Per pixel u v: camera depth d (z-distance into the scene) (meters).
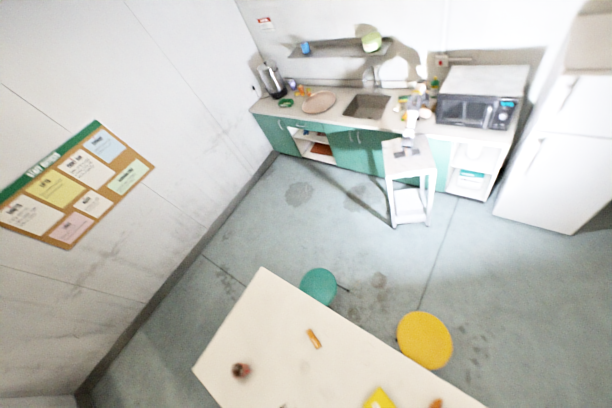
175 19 2.277
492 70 1.766
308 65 2.843
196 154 2.800
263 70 2.799
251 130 3.337
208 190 3.054
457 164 2.171
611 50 1.210
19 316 1.973
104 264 2.357
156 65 2.256
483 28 1.742
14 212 1.794
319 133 3.042
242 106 3.118
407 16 1.928
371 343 1.406
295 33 2.590
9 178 1.734
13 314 1.942
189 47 2.437
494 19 1.673
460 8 1.720
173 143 2.564
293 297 1.707
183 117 2.574
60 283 2.126
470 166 2.120
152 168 2.462
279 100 3.074
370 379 1.313
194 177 2.857
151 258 2.710
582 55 1.249
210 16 2.516
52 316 2.144
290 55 2.643
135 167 2.339
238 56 2.886
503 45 1.759
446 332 1.558
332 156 3.278
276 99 3.107
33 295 2.006
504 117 1.654
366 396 1.277
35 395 2.201
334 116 2.519
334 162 3.200
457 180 2.497
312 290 1.985
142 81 2.203
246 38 2.906
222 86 2.828
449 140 1.923
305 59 2.796
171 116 2.477
